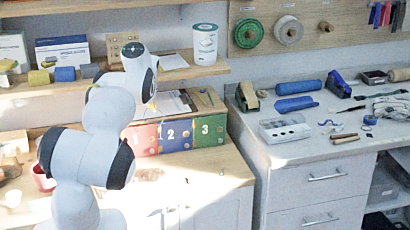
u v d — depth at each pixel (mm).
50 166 1012
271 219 1939
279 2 2086
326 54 2314
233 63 2196
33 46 1905
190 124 1946
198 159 1952
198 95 2075
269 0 2069
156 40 2037
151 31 2011
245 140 2043
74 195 1019
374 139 1903
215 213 1894
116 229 1258
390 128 1979
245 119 2042
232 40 2113
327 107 2139
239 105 2144
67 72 1763
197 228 1907
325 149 1839
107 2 1648
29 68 1865
